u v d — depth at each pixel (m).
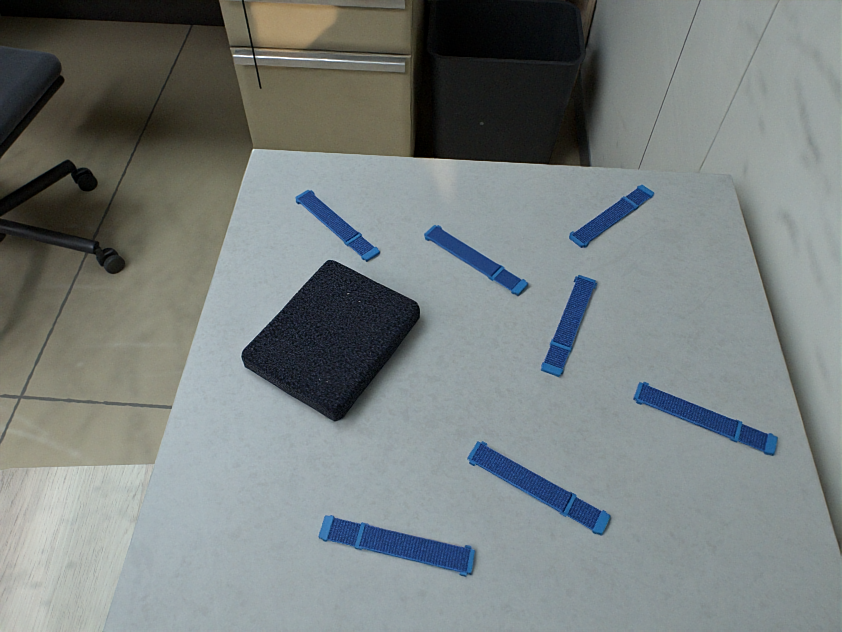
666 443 0.630
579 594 0.552
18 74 1.390
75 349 1.561
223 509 0.591
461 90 1.666
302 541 0.575
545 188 0.824
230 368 0.674
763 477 0.612
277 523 0.584
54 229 1.776
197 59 2.213
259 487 0.603
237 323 0.705
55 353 1.554
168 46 2.254
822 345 0.676
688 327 0.707
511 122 1.739
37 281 1.675
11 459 1.404
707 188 0.826
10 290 1.659
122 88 2.122
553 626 0.538
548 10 1.746
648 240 0.776
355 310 0.686
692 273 0.749
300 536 0.578
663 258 0.761
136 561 0.565
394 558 0.568
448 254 0.762
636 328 0.705
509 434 0.634
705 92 1.027
